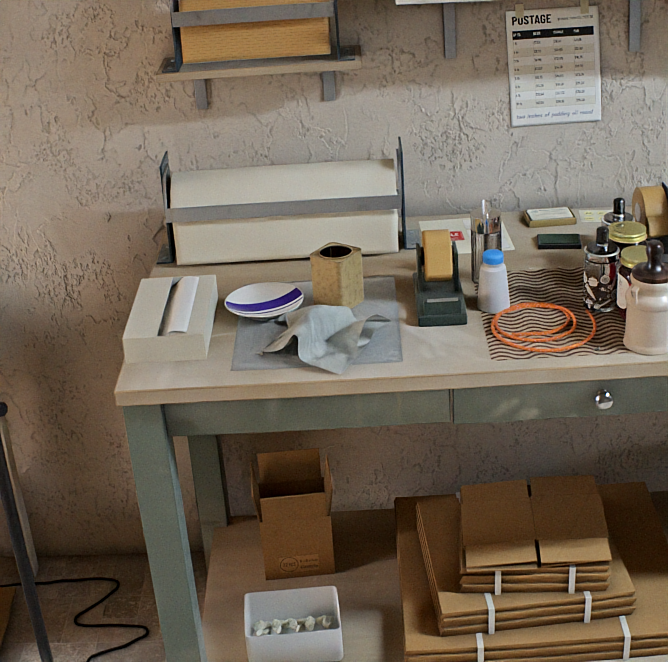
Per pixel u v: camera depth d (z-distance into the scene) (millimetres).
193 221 2569
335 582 2853
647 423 3073
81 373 3000
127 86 2685
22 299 2911
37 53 2648
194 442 2964
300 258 2625
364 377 2157
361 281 2400
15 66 2660
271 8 2434
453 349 2228
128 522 3196
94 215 2819
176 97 2698
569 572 2538
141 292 2401
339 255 2422
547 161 2768
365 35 2640
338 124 2729
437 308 2296
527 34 2637
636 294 2126
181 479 3137
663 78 2681
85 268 2877
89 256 2864
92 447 3094
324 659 2602
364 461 3115
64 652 2896
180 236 2581
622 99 2703
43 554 3243
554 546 2558
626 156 2762
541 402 2222
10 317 2932
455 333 2282
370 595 2803
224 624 2739
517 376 2152
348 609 2763
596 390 2212
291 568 2863
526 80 2683
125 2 2602
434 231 2359
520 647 2533
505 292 2337
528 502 2705
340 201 2537
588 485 2747
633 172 2779
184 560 2356
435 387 2161
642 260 2207
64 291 2903
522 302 2376
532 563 2540
